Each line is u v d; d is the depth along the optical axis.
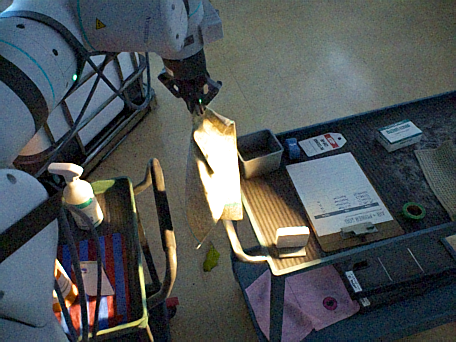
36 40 0.474
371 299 1.717
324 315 1.722
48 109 0.480
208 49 3.446
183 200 2.414
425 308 1.728
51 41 0.489
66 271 1.200
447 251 1.786
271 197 1.329
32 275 0.333
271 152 1.437
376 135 1.466
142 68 2.711
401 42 3.370
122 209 1.340
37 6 0.510
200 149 0.950
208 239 2.231
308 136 1.505
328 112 2.863
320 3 3.850
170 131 2.811
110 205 1.353
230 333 1.901
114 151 2.707
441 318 1.691
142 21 0.565
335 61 3.248
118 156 2.676
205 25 0.706
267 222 1.266
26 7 0.505
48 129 2.183
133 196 1.321
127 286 1.160
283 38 3.500
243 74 3.199
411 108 1.577
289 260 1.178
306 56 3.313
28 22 0.484
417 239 1.206
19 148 0.437
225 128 0.926
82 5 0.570
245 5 3.896
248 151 1.443
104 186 1.384
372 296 1.723
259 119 2.850
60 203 0.354
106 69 2.466
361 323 1.697
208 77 0.820
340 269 1.751
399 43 3.362
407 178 1.356
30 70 0.450
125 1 0.561
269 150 1.450
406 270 1.740
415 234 1.191
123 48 0.605
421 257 1.773
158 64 3.335
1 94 0.412
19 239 0.315
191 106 0.893
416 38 3.396
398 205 1.287
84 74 2.326
